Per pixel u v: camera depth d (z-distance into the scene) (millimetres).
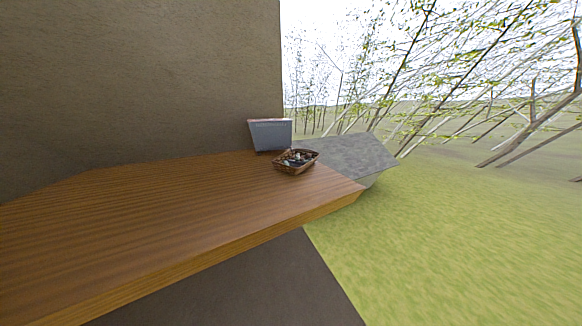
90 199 668
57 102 766
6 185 673
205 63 919
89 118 863
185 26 776
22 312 286
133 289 370
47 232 482
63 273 356
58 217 553
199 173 940
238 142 1463
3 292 319
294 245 1559
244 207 594
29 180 748
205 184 792
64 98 767
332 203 660
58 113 795
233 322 992
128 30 705
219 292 1160
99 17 648
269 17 898
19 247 428
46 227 504
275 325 975
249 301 1102
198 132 1211
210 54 899
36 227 505
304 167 877
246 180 832
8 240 453
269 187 749
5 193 662
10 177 692
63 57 679
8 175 689
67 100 777
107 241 444
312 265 1353
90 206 617
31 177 758
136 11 678
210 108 1120
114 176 915
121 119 931
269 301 1100
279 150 1480
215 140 1333
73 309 309
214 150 1405
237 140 1440
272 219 524
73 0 596
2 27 572
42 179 795
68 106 793
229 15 818
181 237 454
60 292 317
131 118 950
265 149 1262
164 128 1078
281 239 1636
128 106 902
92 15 637
